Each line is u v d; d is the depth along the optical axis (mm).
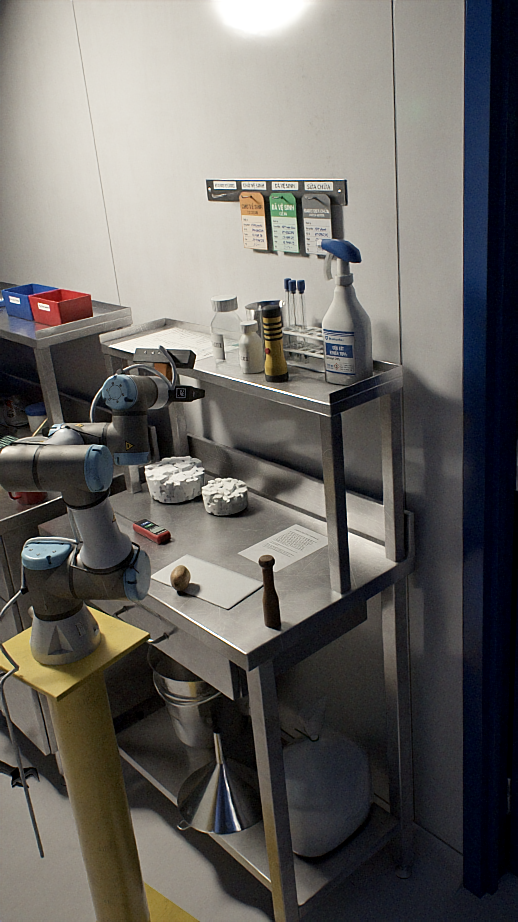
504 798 2018
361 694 2161
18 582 2231
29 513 2193
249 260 1949
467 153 1435
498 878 2100
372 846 1987
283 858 1766
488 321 1516
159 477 2127
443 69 1421
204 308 2139
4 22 2420
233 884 2160
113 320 2226
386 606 1834
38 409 2701
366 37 1516
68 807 2451
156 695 2882
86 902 2151
